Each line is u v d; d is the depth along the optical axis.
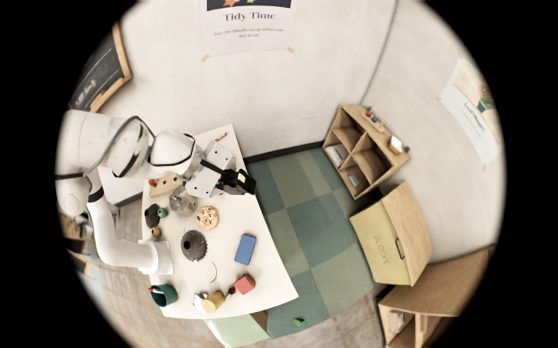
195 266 0.308
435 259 0.351
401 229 0.483
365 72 0.625
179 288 0.250
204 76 0.427
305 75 0.602
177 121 0.546
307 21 0.306
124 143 0.086
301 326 0.497
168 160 0.178
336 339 0.393
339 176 1.134
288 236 0.852
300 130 1.001
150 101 0.359
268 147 1.045
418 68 0.278
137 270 0.474
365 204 1.006
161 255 0.258
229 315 0.236
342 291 0.641
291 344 0.397
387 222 0.554
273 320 0.524
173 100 0.440
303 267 0.745
